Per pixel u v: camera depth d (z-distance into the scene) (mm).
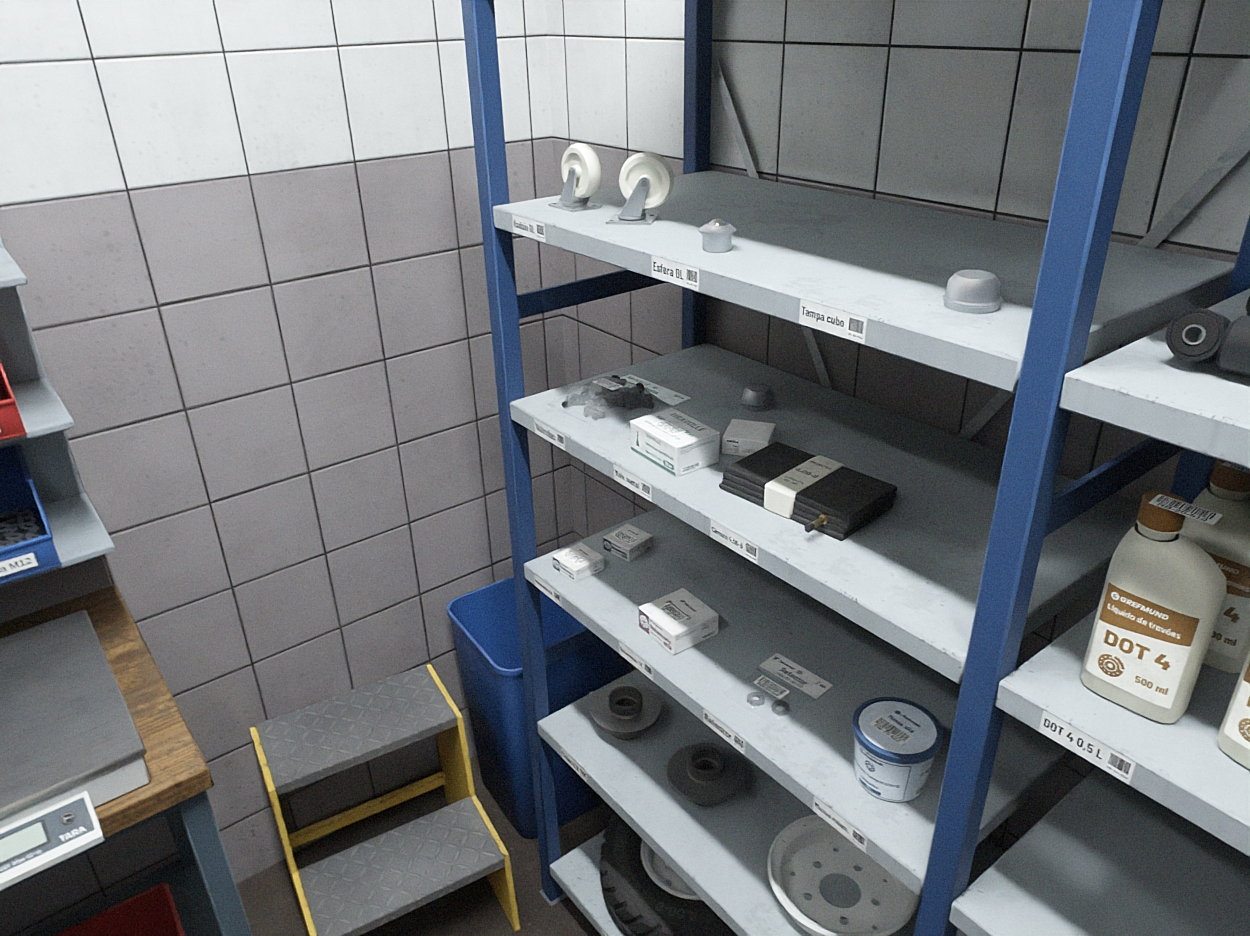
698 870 1520
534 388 2189
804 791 1190
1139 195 1081
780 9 1408
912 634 956
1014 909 1021
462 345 2024
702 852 1551
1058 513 870
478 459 2160
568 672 2065
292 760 1902
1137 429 705
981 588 865
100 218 1510
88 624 1488
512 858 2204
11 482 1540
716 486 1245
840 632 1467
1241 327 696
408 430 2014
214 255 1639
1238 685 772
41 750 1246
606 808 2334
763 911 1449
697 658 1418
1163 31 1011
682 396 1521
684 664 1406
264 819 2141
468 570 2260
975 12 1170
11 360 1488
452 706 2044
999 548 836
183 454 1729
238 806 2084
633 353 1983
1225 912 1012
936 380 1385
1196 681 878
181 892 1926
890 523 1149
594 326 2071
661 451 1282
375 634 2153
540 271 2083
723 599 1554
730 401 1502
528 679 1803
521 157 1951
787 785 1216
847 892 1477
